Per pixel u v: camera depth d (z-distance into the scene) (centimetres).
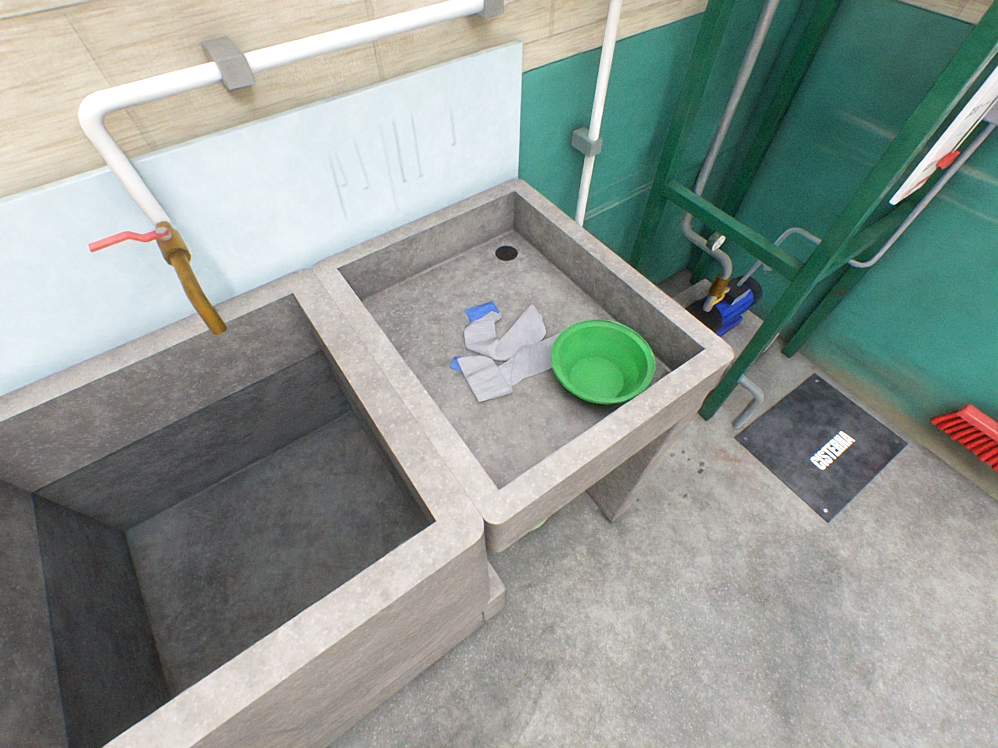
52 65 60.8
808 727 129.1
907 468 171.9
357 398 87.9
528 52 99.9
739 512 162.9
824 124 153.0
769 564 153.2
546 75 106.5
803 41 141.7
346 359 87.2
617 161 143.0
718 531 159.3
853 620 143.9
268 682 58.7
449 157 104.0
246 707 57.8
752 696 133.1
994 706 131.6
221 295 94.6
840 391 190.9
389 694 127.8
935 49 123.8
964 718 130.1
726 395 167.5
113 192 72.3
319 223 96.4
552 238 112.9
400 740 127.8
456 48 90.2
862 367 181.8
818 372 196.2
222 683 58.7
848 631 142.2
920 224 144.8
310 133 83.3
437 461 75.5
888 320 165.8
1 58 57.9
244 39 70.5
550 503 80.3
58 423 86.5
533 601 147.2
